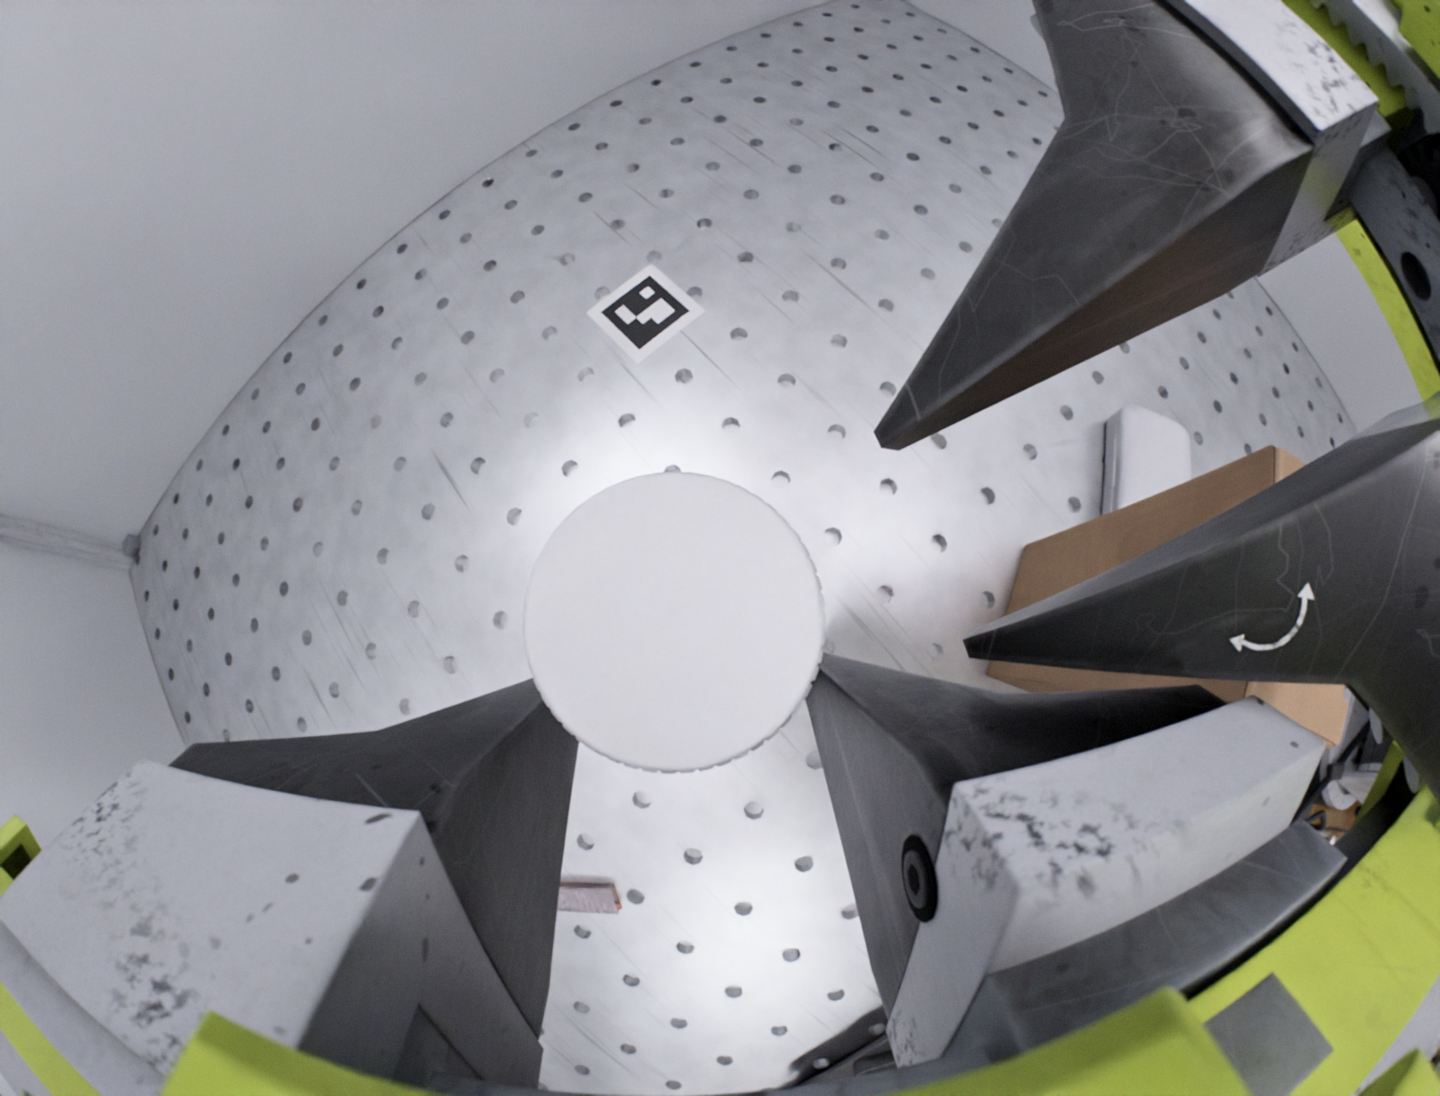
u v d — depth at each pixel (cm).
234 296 33.0
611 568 5.4
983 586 34.3
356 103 28.2
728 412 37.1
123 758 26.4
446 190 42.2
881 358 37.3
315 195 32.3
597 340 38.6
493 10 28.6
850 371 37.2
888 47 44.9
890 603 34.4
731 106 42.8
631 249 40.0
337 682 35.2
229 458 39.3
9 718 15.3
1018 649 5.6
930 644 33.8
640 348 38.3
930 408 6.0
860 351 37.5
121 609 34.8
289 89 22.8
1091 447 35.5
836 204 41.3
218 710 35.2
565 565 5.4
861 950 30.4
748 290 38.7
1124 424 32.9
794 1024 29.4
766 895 31.5
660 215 40.5
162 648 36.5
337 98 26.6
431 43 28.0
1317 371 35.7
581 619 5.3
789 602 5.3
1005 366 5.3
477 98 35.7
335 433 38.7
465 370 38.9
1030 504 35.0
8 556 20.6
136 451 33.3
